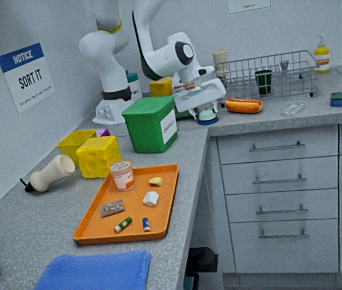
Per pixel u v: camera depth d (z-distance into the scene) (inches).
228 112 57.17
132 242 31.53
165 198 36.96
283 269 64.03
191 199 36.07
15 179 47.69
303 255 62.03
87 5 72.76
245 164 56.45
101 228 34.18
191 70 52.00
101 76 59.69
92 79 73.76
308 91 59.33
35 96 53.68
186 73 52.23
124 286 25.74
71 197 40.99
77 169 47.71
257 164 56.11
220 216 61.43
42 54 56.61
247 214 60.36
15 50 50.34
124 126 60.12
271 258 63.44
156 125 45.78
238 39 70.79
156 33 72.86
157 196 37.02
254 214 60.13
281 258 63.08
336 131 51.86
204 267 51.96
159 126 46.03
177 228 32.18
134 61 76.08
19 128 49.49
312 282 67.42
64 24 64.63
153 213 34.87
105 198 39.20
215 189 59.30
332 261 61.57
